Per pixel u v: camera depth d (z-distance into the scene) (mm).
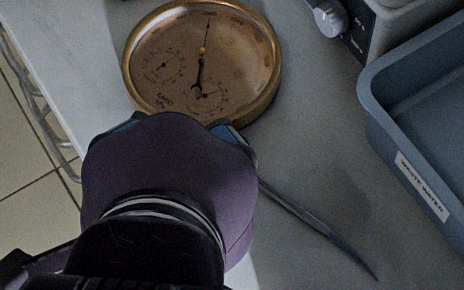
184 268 272
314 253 569
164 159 338
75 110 633
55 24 675
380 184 592
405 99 617
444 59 604
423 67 593
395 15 548
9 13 683
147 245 278
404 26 570
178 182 330
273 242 574
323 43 654
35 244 1518
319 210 584
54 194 1568
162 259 274
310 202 588
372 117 541
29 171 1594
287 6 674
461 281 553
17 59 1727
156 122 353
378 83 569
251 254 570
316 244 572
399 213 581
